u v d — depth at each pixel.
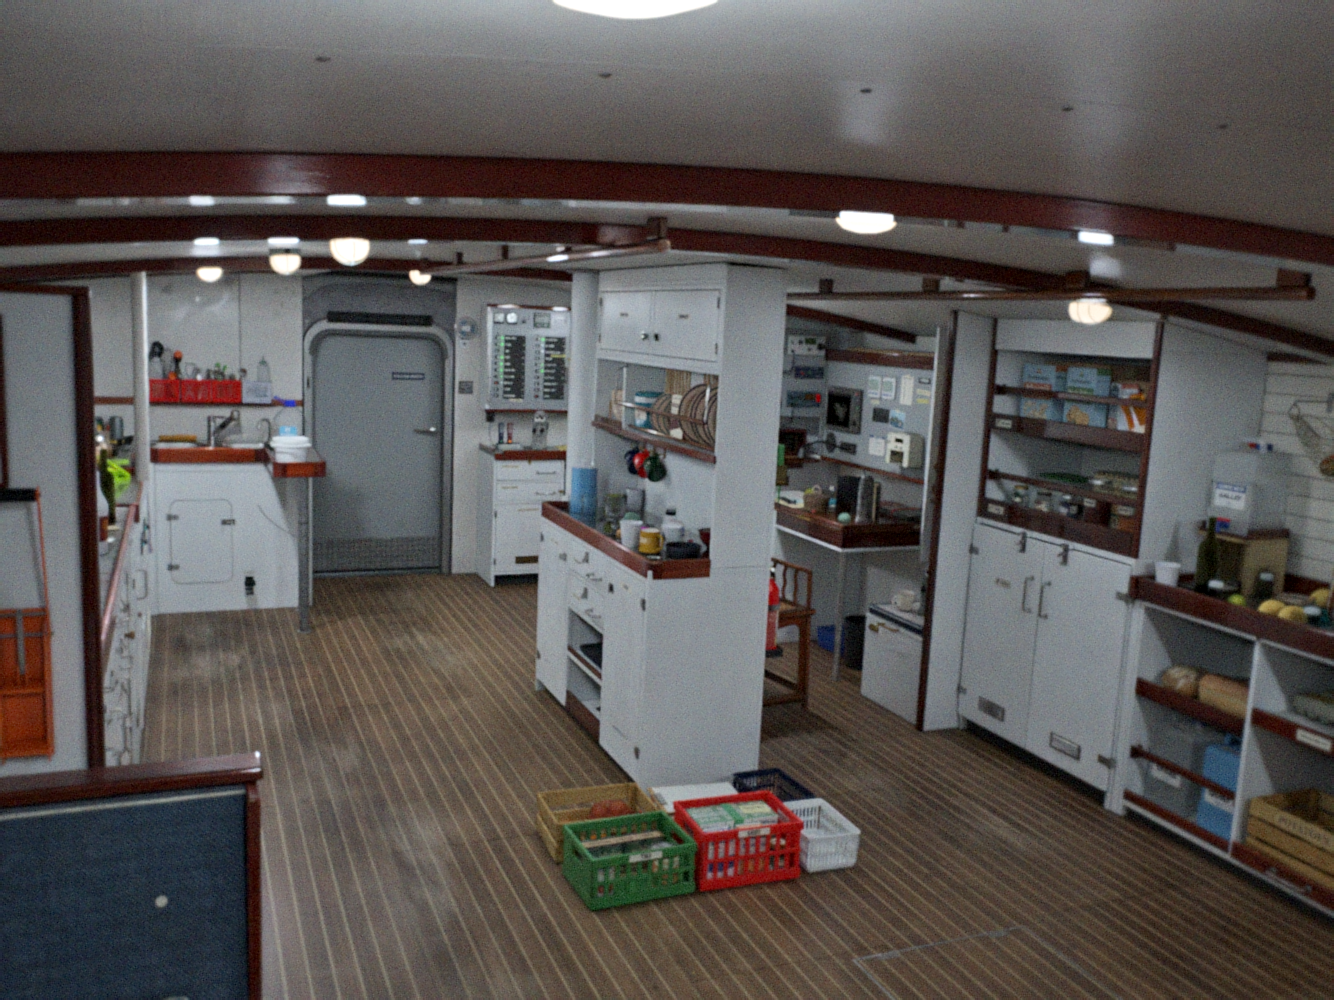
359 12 0.750
